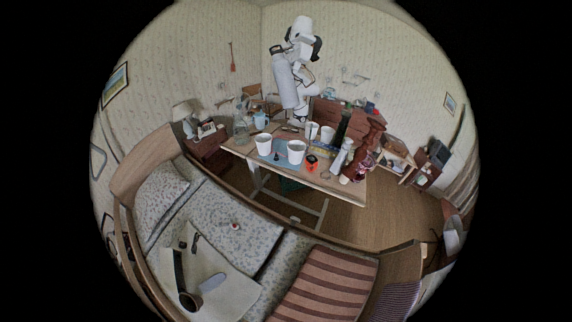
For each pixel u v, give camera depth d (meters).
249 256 0.423
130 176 0.406
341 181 0.451
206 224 0.505
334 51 1.006
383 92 1.030
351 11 0.392
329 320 0.145
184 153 1.009
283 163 0.540
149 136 0.551
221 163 1.262
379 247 0.764
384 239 0.811
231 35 0.802
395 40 0.389
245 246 0.455
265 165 0.526
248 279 0.338
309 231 0.570
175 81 0.628
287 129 0.769
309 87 0.666
